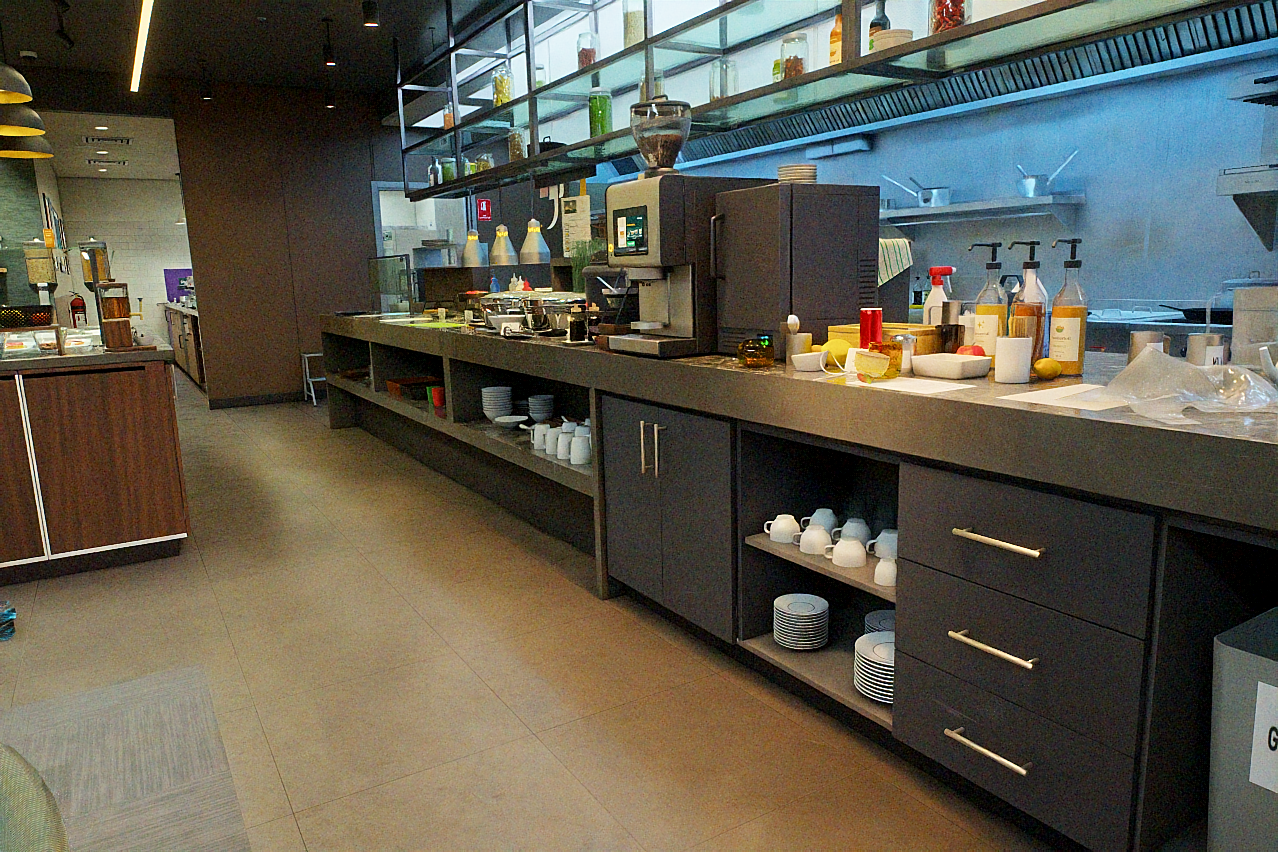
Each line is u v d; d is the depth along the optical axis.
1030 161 4.972
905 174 5.743
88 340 4.772
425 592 3.290
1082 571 1.548
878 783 1.998
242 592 3.347
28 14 5.754
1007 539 1.673
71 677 2.664
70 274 11.505
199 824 1.922
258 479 5.244
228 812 1.962
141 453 3.622
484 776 2.073
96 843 1.867
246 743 2.253
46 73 7.156
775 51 3.636
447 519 4.264
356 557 3.726
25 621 3.122
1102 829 1.576
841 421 1.990
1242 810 1.430
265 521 4.325
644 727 2.273
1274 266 4.002
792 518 2.407
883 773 2.037
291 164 8.234
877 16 2.881
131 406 3.578
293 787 2.052
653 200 2.579
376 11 5.175
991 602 1.723
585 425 3.597
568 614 3.037
